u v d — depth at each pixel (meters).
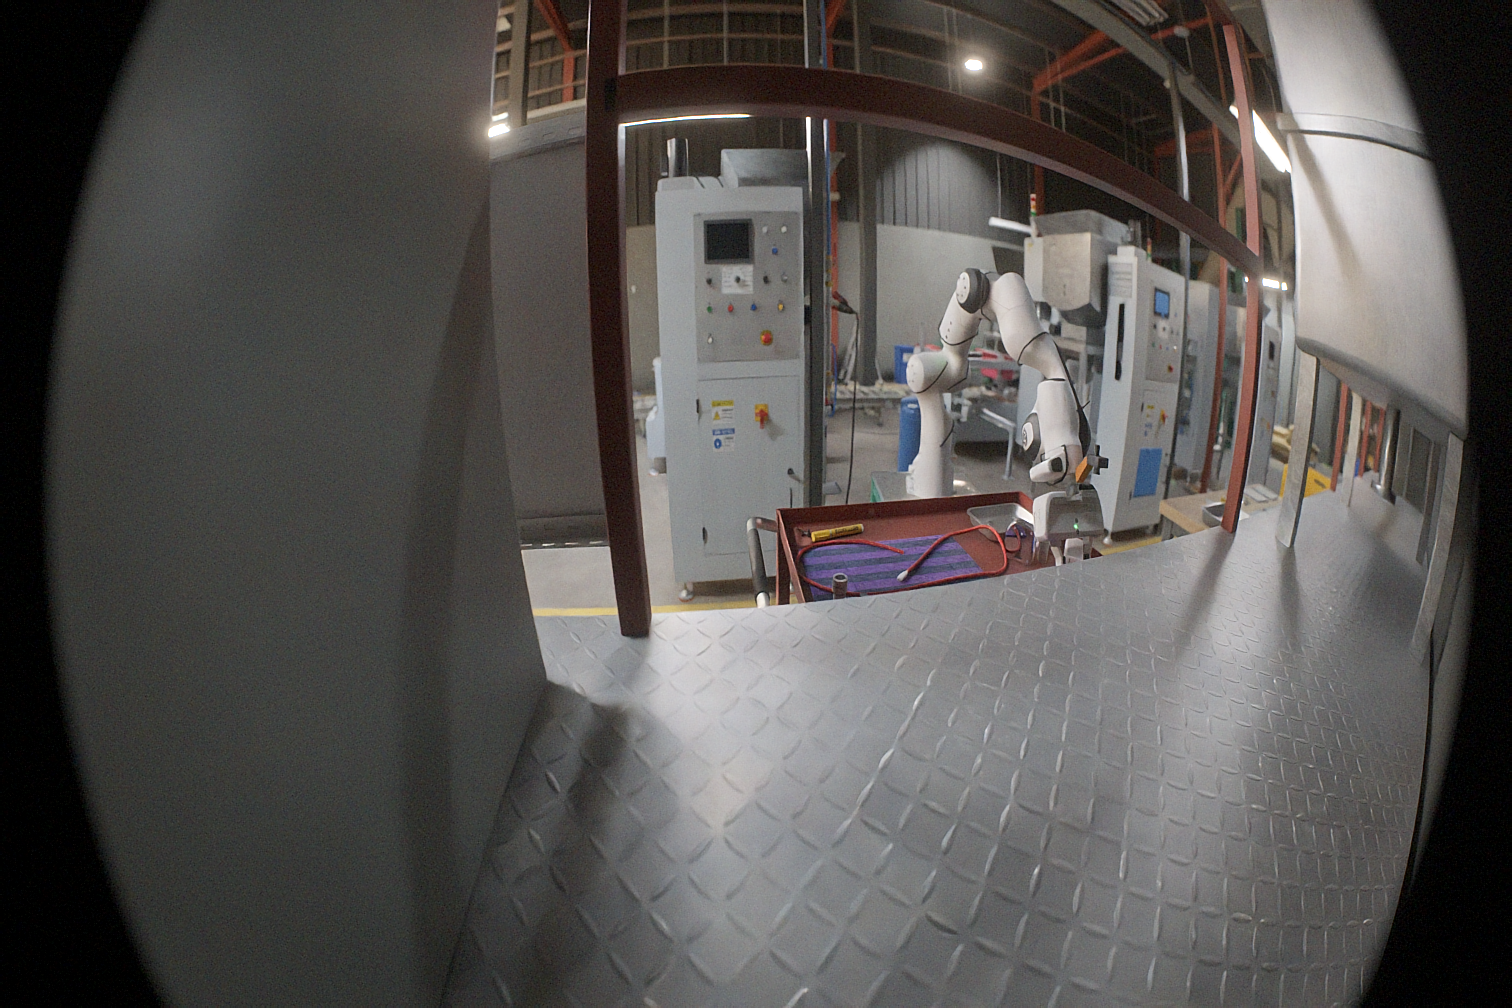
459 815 0.265
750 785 0.382
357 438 0.197
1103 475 2.706
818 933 0.263
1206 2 0.366
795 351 2.137
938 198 7.821
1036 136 0.449
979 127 0.445
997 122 0.443
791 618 0.603
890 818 0.342
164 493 0.054
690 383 2.134
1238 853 0.183
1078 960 0.195
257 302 0.107
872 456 4.527
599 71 0.396
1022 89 7.138
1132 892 0.219
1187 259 2.171
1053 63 6.295
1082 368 2.692
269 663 0.114
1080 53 5.499
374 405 0.213
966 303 1.108
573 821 0.337
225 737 0.076
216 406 0.086
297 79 0.096
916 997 0.213
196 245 0.059
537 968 0.222
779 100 0.426
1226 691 0.344
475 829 0.284
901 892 0.283
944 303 8.340
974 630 0.553
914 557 0.914
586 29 6.322
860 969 0.237
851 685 0.489
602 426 0.501
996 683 0.465
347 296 0.178
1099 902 0.226
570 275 0.702
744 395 2.174
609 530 0.533
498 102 6.495
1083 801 0.310
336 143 0.143
